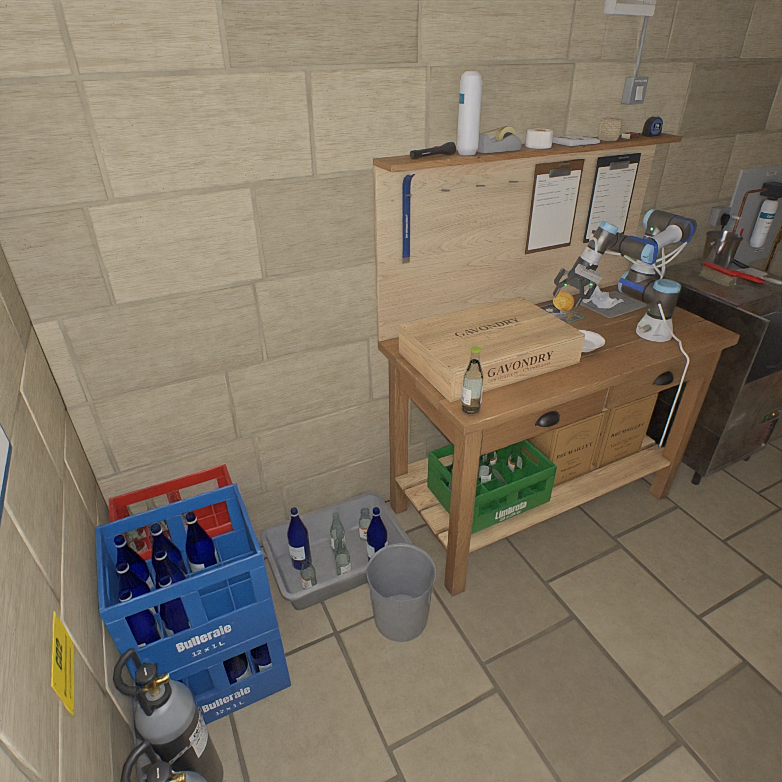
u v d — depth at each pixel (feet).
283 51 4.647
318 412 6.759
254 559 4.604
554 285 7.429
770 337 7.382
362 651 6.166
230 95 4.631
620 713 5.554
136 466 5.976
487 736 5.389
